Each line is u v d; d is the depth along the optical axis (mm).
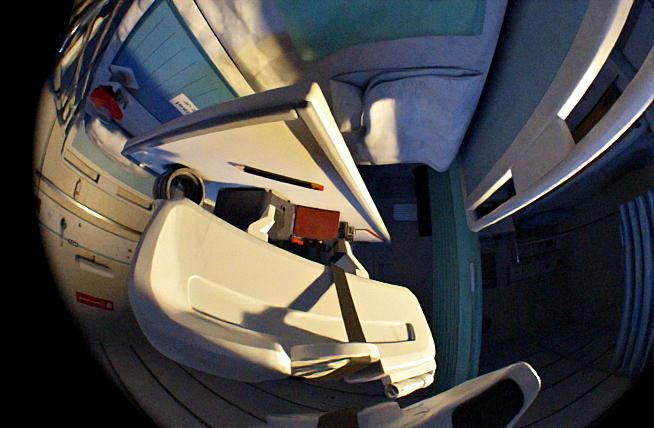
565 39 158
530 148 298
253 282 72
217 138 148
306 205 328
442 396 54
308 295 90
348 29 303
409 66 388
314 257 2206
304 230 311
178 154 175
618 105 102
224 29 277
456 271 780
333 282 111
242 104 122
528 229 1962
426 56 363
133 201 756
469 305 659
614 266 849
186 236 60
